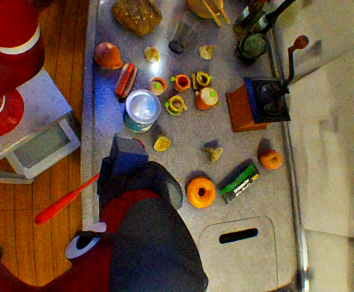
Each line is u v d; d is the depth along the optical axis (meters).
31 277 1.199
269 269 0.767
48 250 1.271
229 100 0.822
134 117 0.578
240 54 0.893
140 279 0.134
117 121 0.673
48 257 1.262
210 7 0.889
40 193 1.318
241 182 0.731
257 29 0.876
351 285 0.617
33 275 1.207
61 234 1.318
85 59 0.642
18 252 1.203
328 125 0.715
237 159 0.803
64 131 1.305
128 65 0.691
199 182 0.693
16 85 0.460
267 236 0.789
